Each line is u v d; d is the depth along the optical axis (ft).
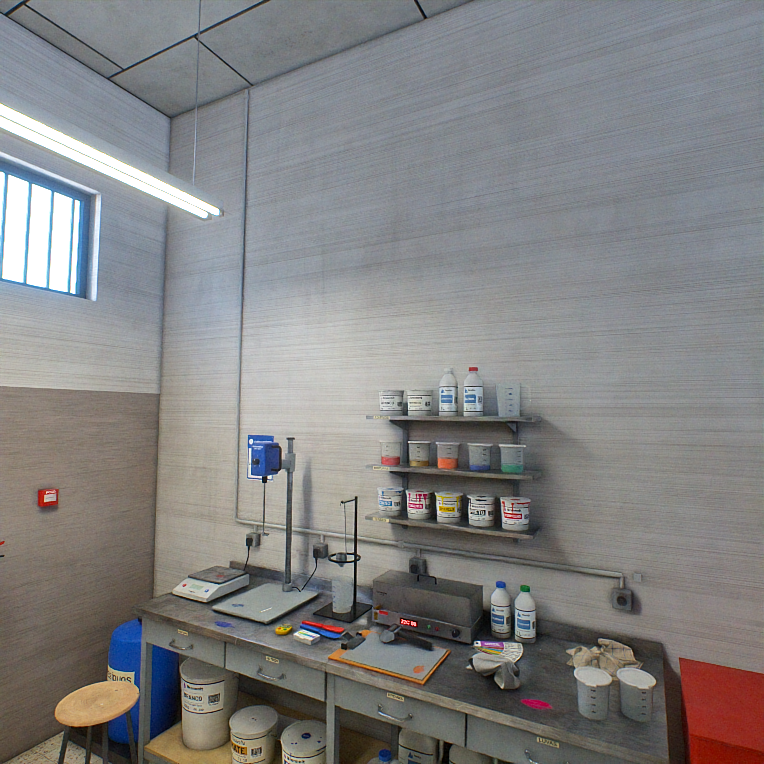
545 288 7.768
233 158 11.081
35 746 9.186
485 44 8.457
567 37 7.823
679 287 6.919
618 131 7.399
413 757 7.424
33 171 9.633
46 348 9.536
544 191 7.859
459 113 8.609
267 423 10.198
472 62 8.549
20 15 8.975
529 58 8.089
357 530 9.081
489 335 8.142
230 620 7.869
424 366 8.648
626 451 7.113
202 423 11.059
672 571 6.766
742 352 6.539
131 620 10.288
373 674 6.272
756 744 4.745
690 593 6.654
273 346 10.239
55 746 9.198
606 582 7.135
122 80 10.774
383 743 8.426
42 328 9.479
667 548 6.809
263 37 9.505
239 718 8.036
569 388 7.521
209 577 9.086
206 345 11.138
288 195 10.282
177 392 11.489
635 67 7.337
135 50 9.864
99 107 10.557
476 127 8.449
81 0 8.650
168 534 11.366
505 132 8.208
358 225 9.443
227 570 9.505
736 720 5.127
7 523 8.886
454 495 7.698
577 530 7.355
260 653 7.191
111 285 10.737
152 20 9.100
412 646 6.960
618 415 7.188
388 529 8.792
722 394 6.616
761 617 6.284
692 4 7.030
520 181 8.046
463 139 8.547
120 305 10.915
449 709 5.850
